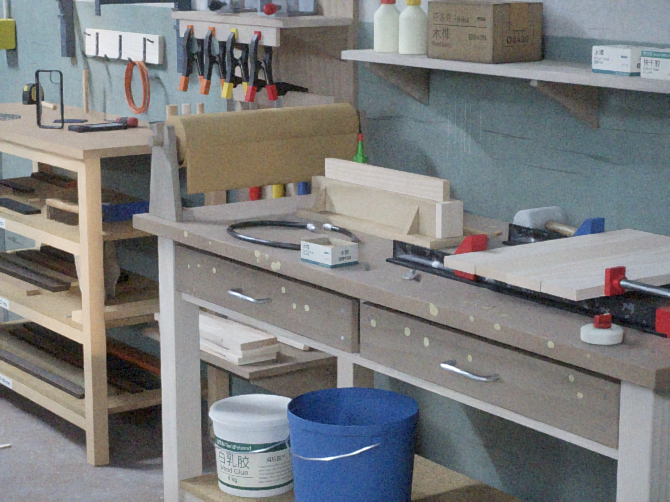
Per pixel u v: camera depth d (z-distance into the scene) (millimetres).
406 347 2739
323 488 3110
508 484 3484
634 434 2304
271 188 4104
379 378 3838
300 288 2992
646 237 2860
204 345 3909
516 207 3356
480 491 3416
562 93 3056
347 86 3776
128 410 4286
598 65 2911
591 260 2658
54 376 4499
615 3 3052
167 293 3422
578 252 2725
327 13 3809
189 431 3482
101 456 4206
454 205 3061
